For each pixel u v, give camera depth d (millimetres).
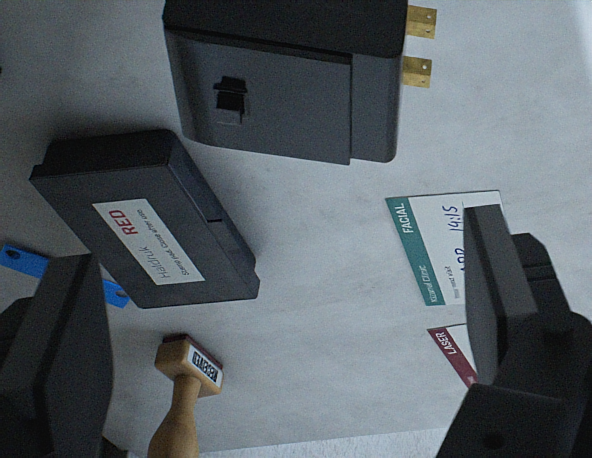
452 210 563
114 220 547
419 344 677
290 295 639
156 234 555
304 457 1144
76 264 171
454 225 574
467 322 192
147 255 570
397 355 690
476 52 472
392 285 625
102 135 531
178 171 519
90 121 523
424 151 527
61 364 152
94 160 519
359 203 564
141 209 538
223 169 547
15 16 471
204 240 558
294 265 613
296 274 621
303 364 705
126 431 794
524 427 121
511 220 569
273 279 626
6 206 581
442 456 117
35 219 589
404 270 612
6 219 590
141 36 476
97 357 173
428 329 662
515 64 476
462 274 611
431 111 504
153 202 534
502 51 471
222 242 558
